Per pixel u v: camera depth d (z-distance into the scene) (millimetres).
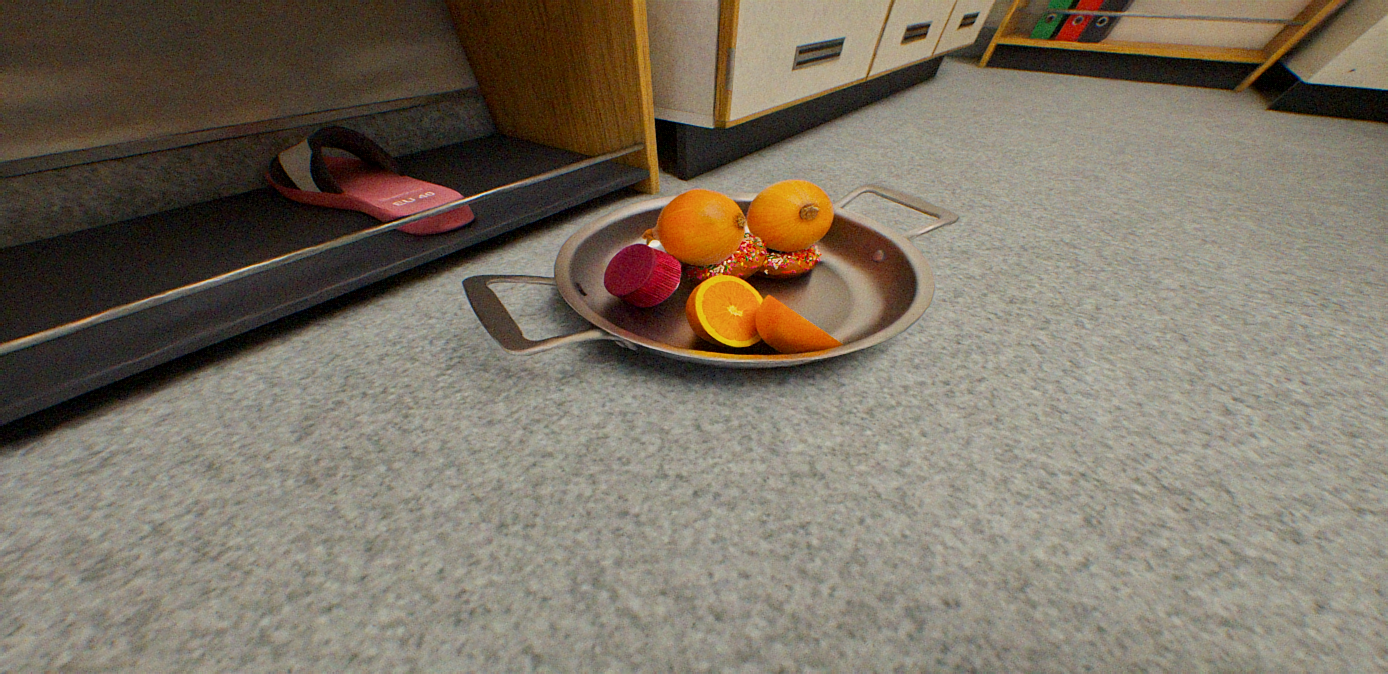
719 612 197
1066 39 1200
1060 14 1169
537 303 374
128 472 246
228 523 225
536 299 378
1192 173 645
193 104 394
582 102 492
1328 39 926
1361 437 278
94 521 224
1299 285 415
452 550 216
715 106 483
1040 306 382
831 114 824
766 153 685
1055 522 232
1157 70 1161
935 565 214
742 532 225
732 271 361
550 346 251
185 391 292
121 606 195
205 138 409
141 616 193
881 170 635
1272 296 400
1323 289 410
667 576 208
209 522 225
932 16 779
